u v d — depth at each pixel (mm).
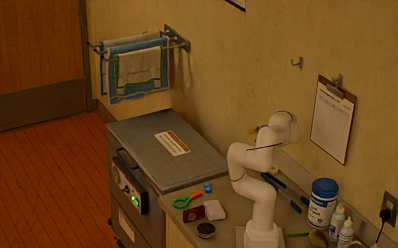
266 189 2420
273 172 3003
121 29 4436
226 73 3307
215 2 3235
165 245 3163
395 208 2420
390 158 2387
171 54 3829
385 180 2440
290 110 2882
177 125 3490
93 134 4965
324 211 2624
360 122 2487
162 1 3765
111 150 3495
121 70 3469
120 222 3664
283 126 2370
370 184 2522
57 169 4550
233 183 2443
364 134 2483
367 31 2335
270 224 2497
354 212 2622
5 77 4750
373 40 2319
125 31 4380
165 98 4059
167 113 3599
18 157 4665
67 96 5089
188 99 3771
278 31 2819
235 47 3168
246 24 3032
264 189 2421
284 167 3000
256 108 3131
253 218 2502
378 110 2383
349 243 2416
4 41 4618
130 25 4278
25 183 4397
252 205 2803
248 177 2473
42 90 4952
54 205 4200
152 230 3224
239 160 2309
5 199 4239
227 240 2601
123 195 3497
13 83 4804
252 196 2442
